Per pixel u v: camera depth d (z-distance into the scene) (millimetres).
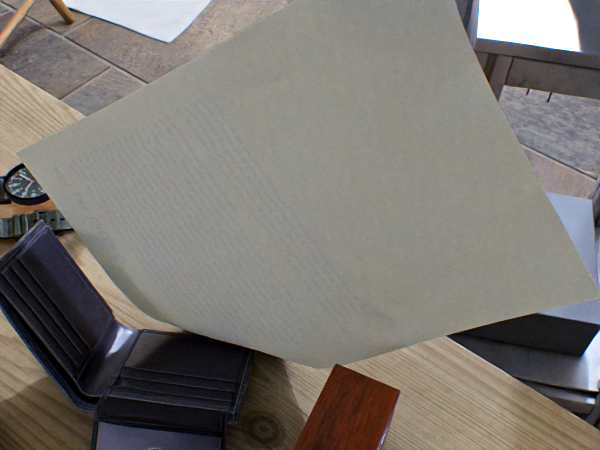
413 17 293
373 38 302
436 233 372
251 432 458
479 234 367
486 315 408
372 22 298
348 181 360
